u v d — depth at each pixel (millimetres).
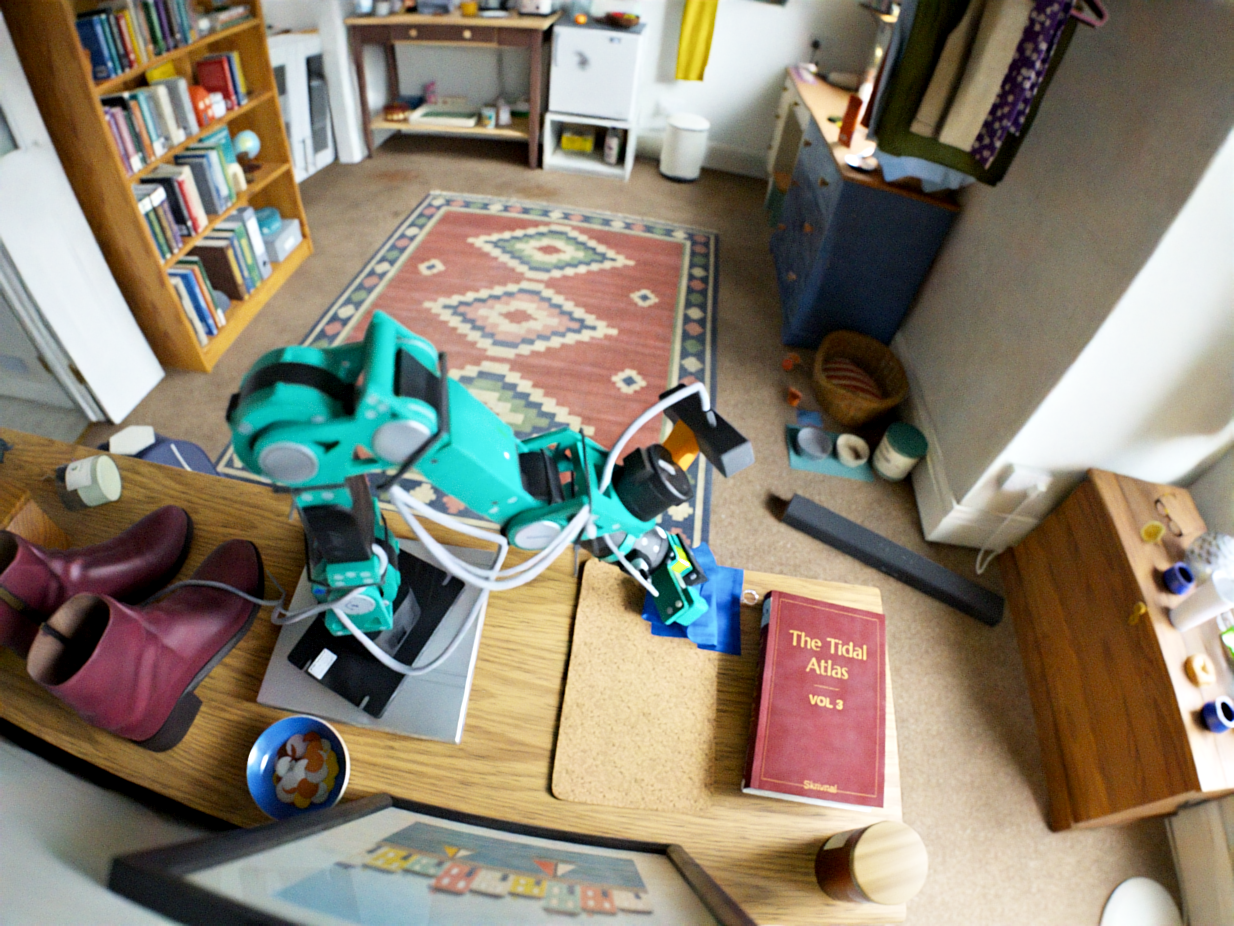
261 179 1937
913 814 1215
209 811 455
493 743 552
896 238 1881
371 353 327
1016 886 1093
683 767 554
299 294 2207
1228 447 1272
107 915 128
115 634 389
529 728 567
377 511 487
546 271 2448
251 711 528
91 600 406
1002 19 994
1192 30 737
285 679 541
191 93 1459
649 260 2598
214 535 651
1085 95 1105
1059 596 1416
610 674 611
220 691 534
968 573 1694
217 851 216
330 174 2965
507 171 3111
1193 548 1213
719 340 2276
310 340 2024
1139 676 1065
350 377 363
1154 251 922
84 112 1084
